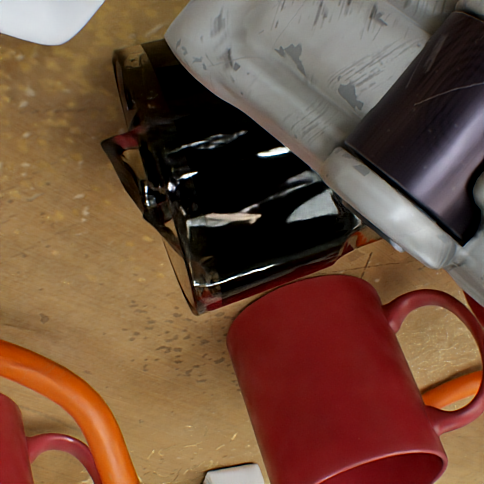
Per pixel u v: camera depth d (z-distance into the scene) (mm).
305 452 407
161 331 456
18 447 448
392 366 430
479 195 87
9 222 362
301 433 411
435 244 89
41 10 233
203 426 553
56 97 318
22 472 440
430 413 427
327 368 421
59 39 236
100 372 471
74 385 364
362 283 461
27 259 383
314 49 99
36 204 358
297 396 419
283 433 418
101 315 431
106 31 301
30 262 385
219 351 486
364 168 89
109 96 324
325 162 94
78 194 361
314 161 104
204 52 107
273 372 432
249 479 600
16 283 394
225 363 498
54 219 368
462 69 87
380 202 87
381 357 430
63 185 354
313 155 102
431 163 87
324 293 445
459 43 88
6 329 419
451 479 767
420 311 512
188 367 491
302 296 444
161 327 453
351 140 92
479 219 92
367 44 96
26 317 416
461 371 593
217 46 107
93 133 337
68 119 328
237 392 529
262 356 439
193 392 515
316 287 446
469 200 88
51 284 401
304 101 101
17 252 378
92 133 337
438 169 87
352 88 95
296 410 417
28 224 366
